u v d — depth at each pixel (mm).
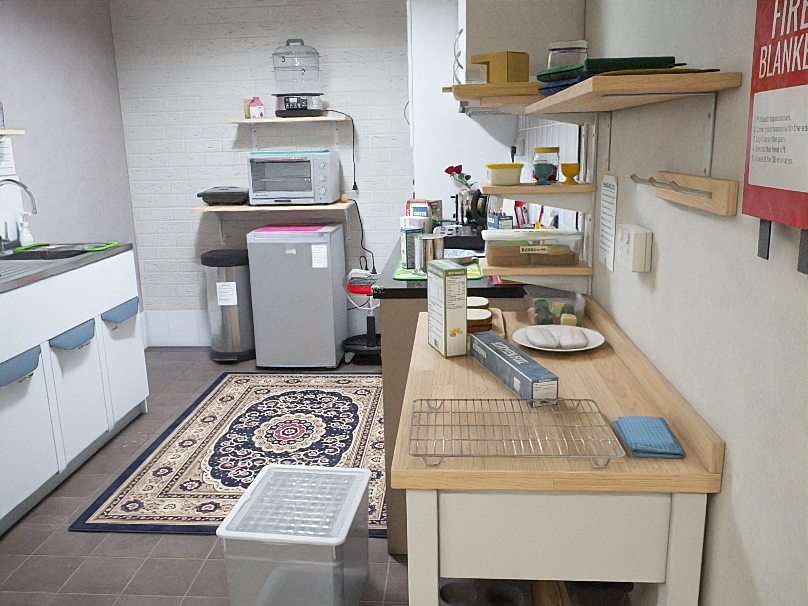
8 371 2342
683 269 1062
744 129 838
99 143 4031
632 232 1232
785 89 662
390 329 2058
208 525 2418
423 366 1374
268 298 3954
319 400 3574
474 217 3167
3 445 2343
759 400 802
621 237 1301
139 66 4230
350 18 4077
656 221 1200
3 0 3172
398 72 4126
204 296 4544
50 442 2617
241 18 4121
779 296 752
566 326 1575
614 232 1501
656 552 970
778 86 676
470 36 1852
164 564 2211
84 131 3866
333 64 4144
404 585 2077
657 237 1195
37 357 2510
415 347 1503
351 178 4294
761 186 723
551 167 1712
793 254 720
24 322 2463
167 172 4370
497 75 1687
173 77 4230
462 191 3272
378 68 4131
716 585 938
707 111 948
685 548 952
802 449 705
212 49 4175
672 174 1063
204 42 4168
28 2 3361
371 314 4174
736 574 871
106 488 2716
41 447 2559
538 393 1146
